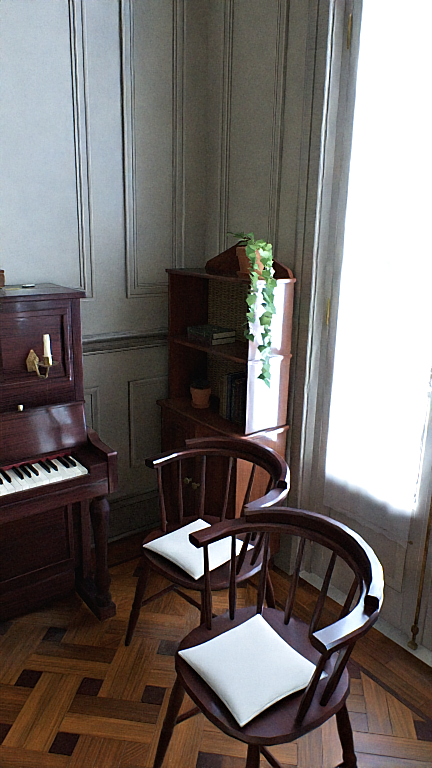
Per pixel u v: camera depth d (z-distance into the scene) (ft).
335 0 6.676
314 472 8.351
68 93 7.551
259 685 4.627
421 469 6.860
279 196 7.859
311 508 8.515
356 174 7.032
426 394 6.679
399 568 7.378
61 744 5.821
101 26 7.611
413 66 6.214
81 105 7.662
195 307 9.080
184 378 9.271
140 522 9.850
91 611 7.815
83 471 6.627
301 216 7.474
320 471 8.248
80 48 7.486
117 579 8.527
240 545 6.684
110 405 9.030
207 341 8.362
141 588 6.921
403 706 6.380
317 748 5.842
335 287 7.523
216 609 7.914
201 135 8.910
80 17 7.397
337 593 8.319
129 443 9.393
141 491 9.771
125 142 8.125
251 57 7.923
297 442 8.221
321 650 4.017
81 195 7.934
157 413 9.619
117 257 8.519
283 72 7.426
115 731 5.984
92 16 7.512
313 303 7.650
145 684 6.601
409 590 7.269
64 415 6.910
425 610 7.073
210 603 5.405
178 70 8.397
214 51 8.527
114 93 7.924
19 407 6.532
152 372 9.369
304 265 7.602
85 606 7.913
